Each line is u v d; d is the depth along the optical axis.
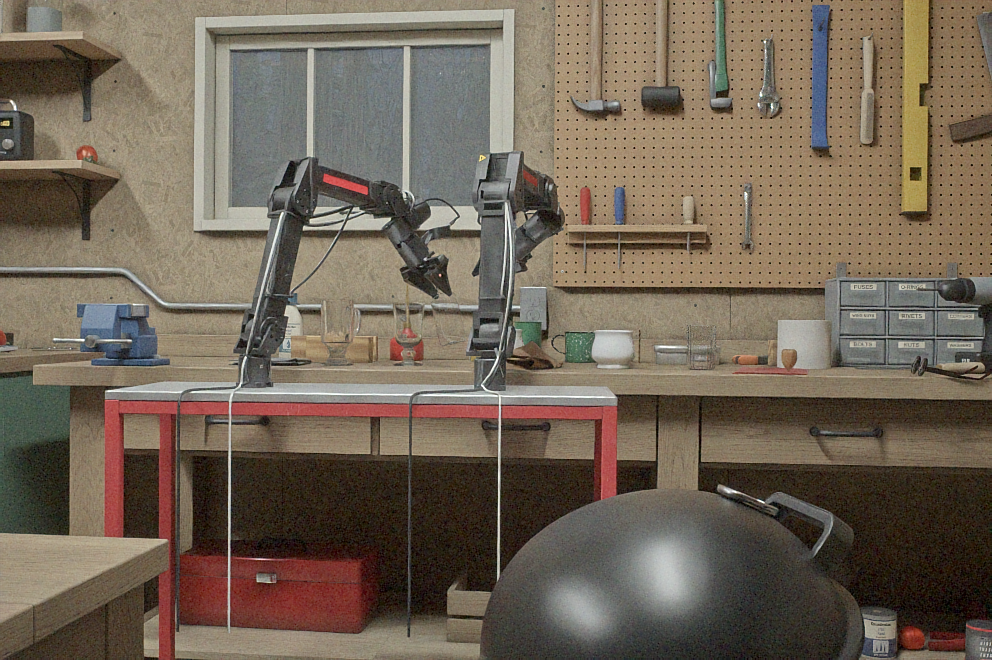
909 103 2.721
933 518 2.768
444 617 2.660
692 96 2.807
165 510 2.152
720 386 2.179
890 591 2.781
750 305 2.817
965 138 2.731
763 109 2.773
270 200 2.084
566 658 0.736
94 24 3.016
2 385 2.437
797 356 2.503
